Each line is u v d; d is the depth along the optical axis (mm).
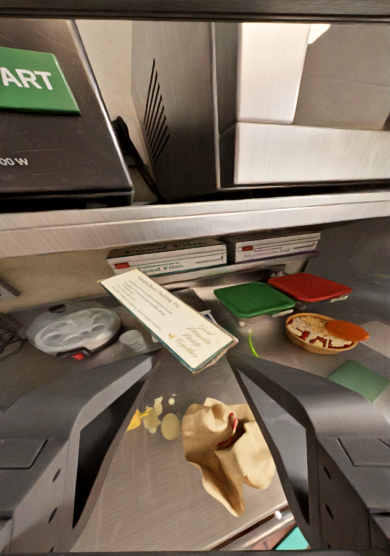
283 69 94
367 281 621
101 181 103
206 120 129
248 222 137
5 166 87
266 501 211
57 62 70
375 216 178
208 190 171
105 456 54
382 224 523
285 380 59
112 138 92
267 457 221
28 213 92
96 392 50
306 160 131
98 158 96
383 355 393
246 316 446
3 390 370
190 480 232
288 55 91
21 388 372
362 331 394
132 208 105
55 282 550
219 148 128
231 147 116
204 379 365
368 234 565
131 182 108
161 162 284
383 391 321
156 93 193
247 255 541
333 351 386
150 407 320
